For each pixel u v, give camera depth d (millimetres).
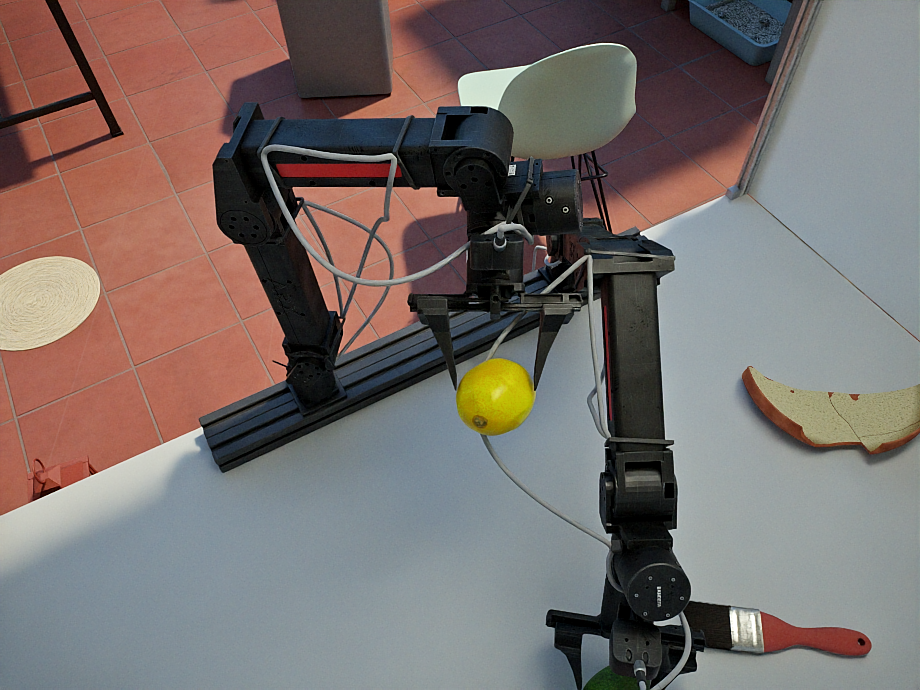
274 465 1046
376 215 2472
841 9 1040
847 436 1034
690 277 1239
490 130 659
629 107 1882
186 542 981
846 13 1035
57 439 1984
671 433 1063
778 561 949
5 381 2102
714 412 1083
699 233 1300
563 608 920
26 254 2396
